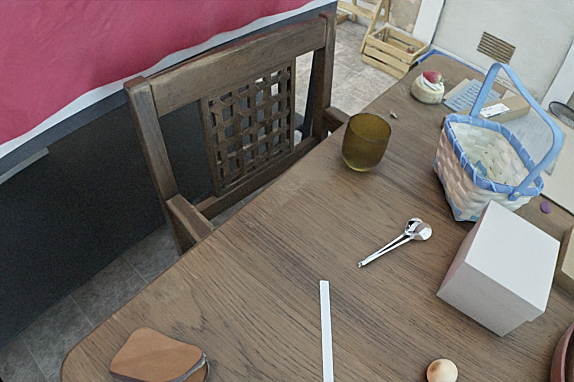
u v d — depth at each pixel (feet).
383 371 1.396
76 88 1.992
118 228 3.647
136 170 4.213
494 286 1.364
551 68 6.128
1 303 2.851
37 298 2.981
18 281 3.053
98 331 1.378
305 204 1.959
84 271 3.263
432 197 2.080
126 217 3.752
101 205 3.817
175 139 4.630
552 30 5.699
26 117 1.747
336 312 1.564
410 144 2.383
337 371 1.386
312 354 1.428
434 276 1.725
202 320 1.478
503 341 1.499
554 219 2.051
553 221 2.039
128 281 4.040
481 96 1.958
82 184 3.983
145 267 4.193
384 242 1.839
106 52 1.999
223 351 1.401
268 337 1.460
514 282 1.342
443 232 1.913
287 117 2.874
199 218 2.182
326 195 2.016
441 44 7.530
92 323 3.626
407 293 1.651
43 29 1.592
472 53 7.162
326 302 1.590
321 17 2.535
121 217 3.744
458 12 6.849
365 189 2.072
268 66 2.360
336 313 1.561
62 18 1.664
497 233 1.510
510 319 1.415
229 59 2.095
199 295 1.556
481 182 1.636
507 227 1.538
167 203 2.239
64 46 1.772
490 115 2.519
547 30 5.773
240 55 2.139
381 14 8.870
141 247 4.369
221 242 1.751
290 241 1.795
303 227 1.858
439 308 1.607
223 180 2.655
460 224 1.961
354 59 8.013
